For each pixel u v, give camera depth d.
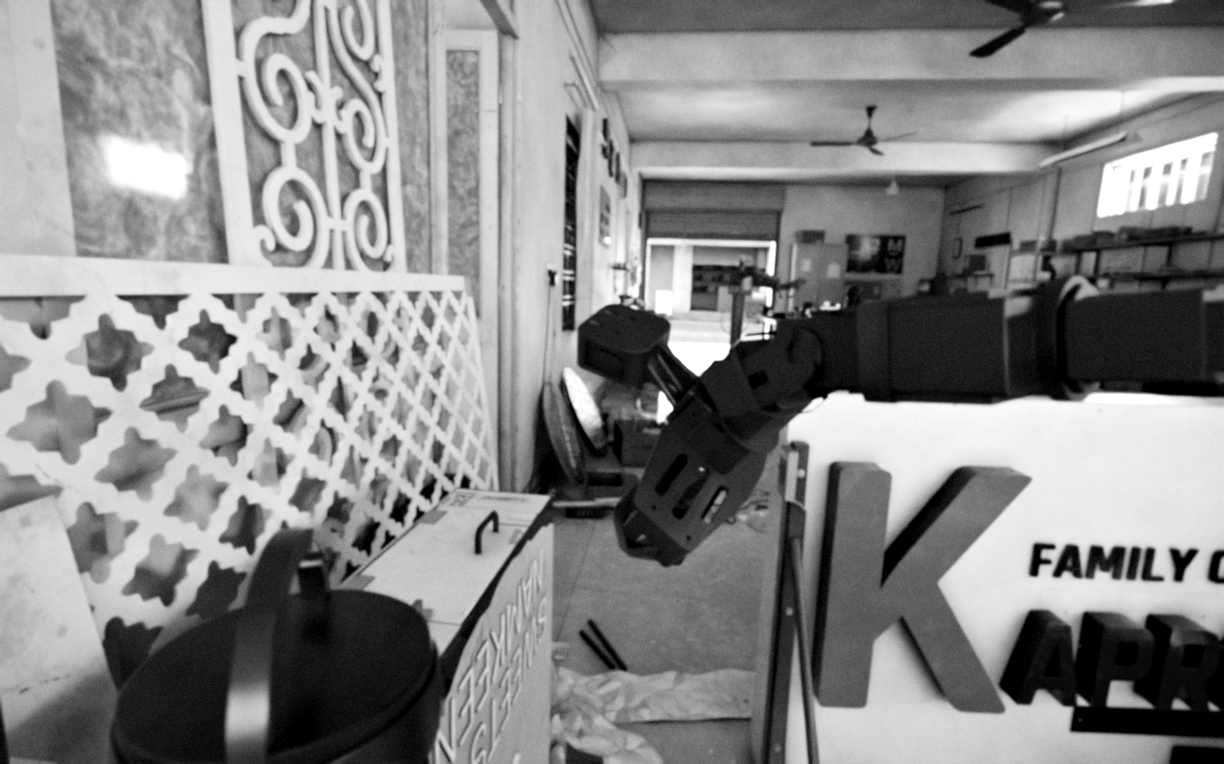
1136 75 4.346
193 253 0.894
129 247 0.789
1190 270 5.630
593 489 3.048
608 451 4.027
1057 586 1.275
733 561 2.461
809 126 7.196
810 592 1.285
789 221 11.196
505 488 2.765
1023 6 3.283
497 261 2.573
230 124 0.912
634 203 9.622
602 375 0.360
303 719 0.167
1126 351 0.190
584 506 2.867
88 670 0.604
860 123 7.000
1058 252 7.177
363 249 1.316
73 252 0.683
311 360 1.202
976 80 4.501
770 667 1.315
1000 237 8.838
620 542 0.421
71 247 0.680
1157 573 1.267
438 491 1.456
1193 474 1.232
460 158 2.512
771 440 0.348
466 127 2.491
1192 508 1.243
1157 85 4.487
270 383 1.059
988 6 4.081
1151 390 5.349
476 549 0.765
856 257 11.136
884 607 1.224
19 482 0.638
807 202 11.110
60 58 0.690
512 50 2.481
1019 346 0.204
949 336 0.212
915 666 1.309
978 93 5.837
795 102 6.295
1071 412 1.215
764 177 10.556
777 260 11.228
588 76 4.302
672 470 0.369
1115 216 6.625
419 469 1.371
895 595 1.219
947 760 1.345
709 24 4.496
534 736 0.942
